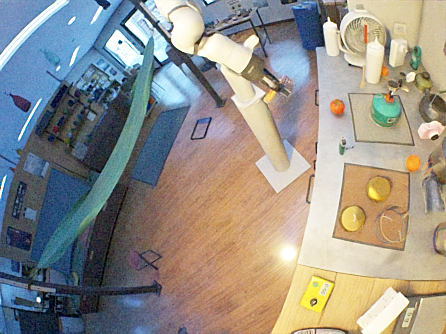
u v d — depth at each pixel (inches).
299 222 46.62
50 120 80.62
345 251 13.70
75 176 104.35
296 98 65.84
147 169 96.85
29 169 69.01
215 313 44.62
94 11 67.10
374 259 11.64
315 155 52.50
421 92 13.47
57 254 25.82
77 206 39.71
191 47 13.77
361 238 13.28
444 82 9.32
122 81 210.15
